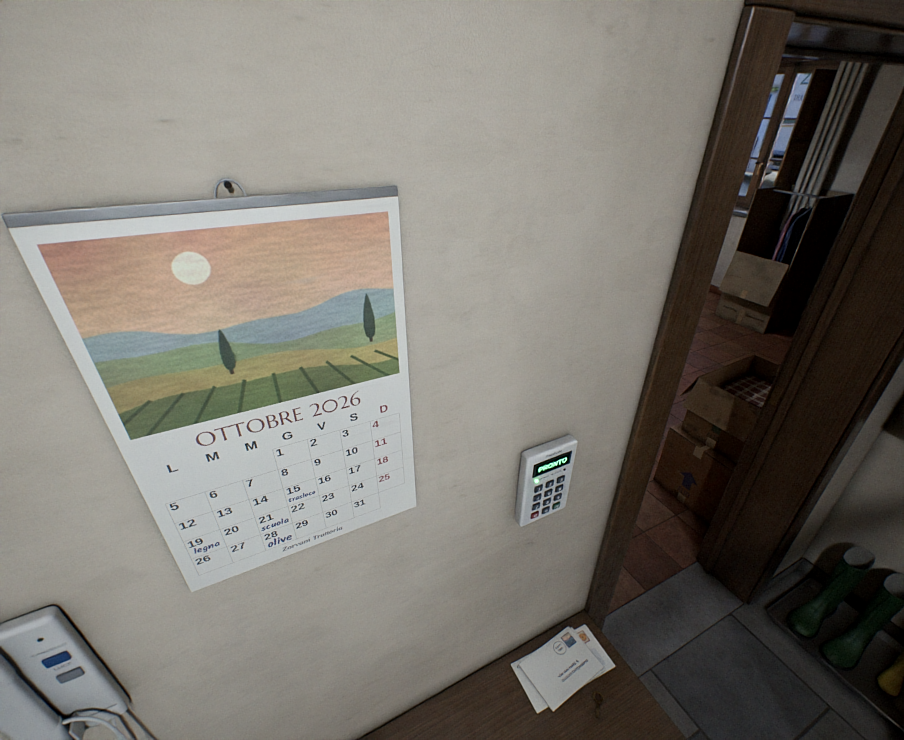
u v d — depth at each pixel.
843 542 1.990
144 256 0.371
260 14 0.338
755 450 1.823
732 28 0.545
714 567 2.147
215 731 0.709
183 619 0.574
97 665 0.529
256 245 0.406
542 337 0.640
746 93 0.583
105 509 0.460
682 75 0.543
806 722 1.657
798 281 4.288
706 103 0.580
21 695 0.469
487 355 0.606
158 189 0.359
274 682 0.720
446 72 0.418
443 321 0.547
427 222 0.478
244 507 0.531
